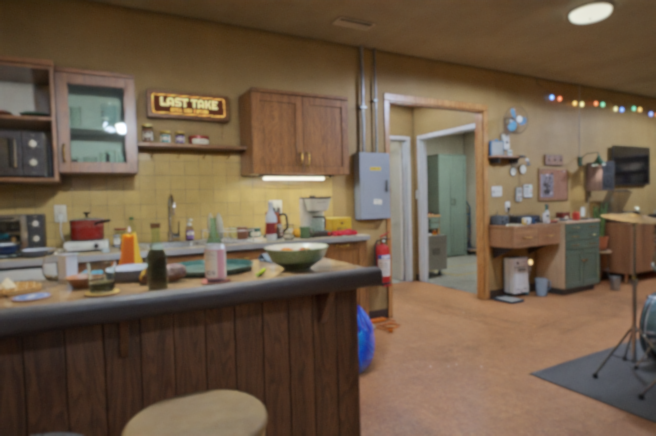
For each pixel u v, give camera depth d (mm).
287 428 1588
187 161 3370
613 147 5997
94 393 1288
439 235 6598
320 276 1466
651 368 2905
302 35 3774
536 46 4203
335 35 3793
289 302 1579
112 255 2591
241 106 3486
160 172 3279
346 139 3671
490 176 4966
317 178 3680
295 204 3812
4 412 1185
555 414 2340
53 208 2960
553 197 5492
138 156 3204
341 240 3338
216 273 1399
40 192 2922
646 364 2975
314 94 3507
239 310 1491
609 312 4325
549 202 5478
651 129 6582
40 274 2426
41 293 1290
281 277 1426
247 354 1509
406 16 3436
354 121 4087
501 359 3150
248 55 3587
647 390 2450
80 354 1268
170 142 3315
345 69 4028
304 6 3214
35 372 1217
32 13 2884
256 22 3477
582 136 5769
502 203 5071
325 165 3591
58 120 2689
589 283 5264
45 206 2938
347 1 3151
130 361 1332
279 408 1571
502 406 2444
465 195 8803
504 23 3625
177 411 1094
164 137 3168
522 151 5214
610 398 2494
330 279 1477
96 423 1292
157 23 3251
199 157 3412
